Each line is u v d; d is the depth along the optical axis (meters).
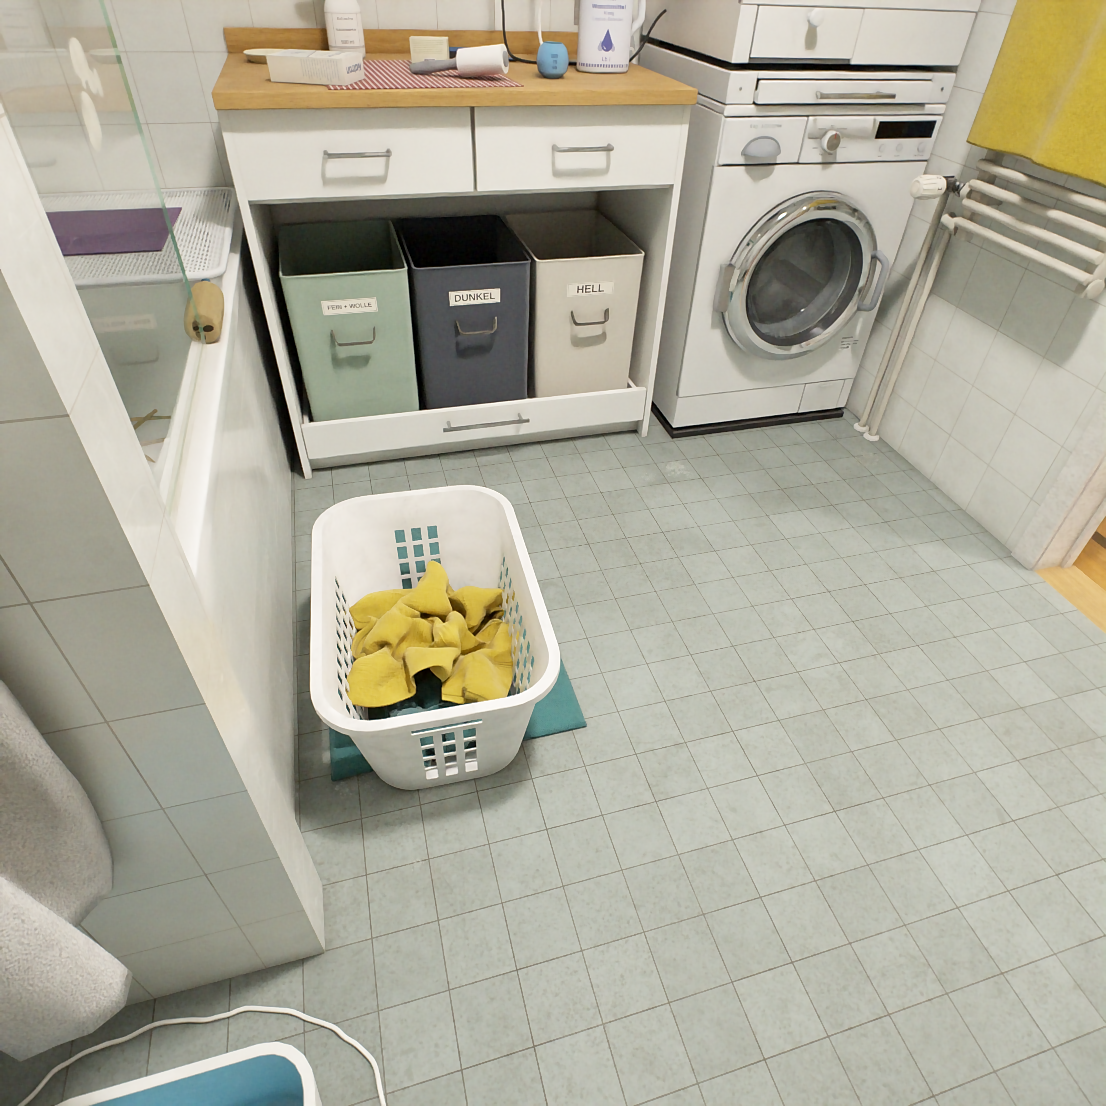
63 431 0.460
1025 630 1.605
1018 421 1.735
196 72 1.746
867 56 1.608
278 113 1.397
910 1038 0.993
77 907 0.713
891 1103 0.935
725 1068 0.959
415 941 1.065
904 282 2.019
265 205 1.863
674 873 1.158
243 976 1.021
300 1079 0.832
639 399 2.075
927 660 1.526
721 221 1.763
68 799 0.638
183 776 0.709
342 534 1.432
